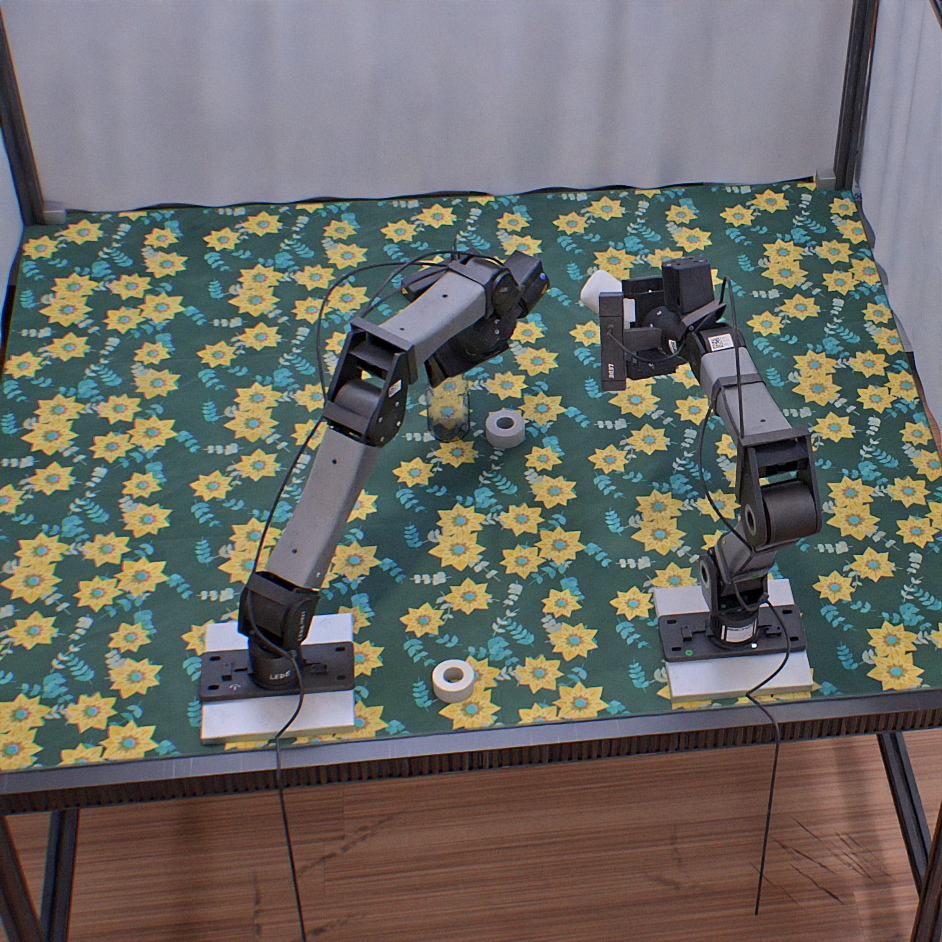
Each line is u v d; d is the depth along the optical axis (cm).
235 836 322.6
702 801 334.6
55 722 243.8
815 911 320.6
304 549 241.0
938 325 290.3
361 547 268.7
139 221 316.0
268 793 329.2
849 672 259.2
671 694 252.7
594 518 276.0
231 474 276.9
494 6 304.4
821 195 334.9
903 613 267.5
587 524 275.1
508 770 336.3
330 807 328.1
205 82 304.1
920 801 311.4
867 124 327.2
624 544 272.8
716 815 332.8
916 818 309.7
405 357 239.5
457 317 248.9
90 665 250.6
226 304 303.0
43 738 242.0
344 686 248.1
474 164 324.7
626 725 250.5
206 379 290.5
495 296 254.9
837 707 255.2
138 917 310.5
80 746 241.5
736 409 231.2
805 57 320.6
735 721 252.3
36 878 314.1
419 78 311.1
